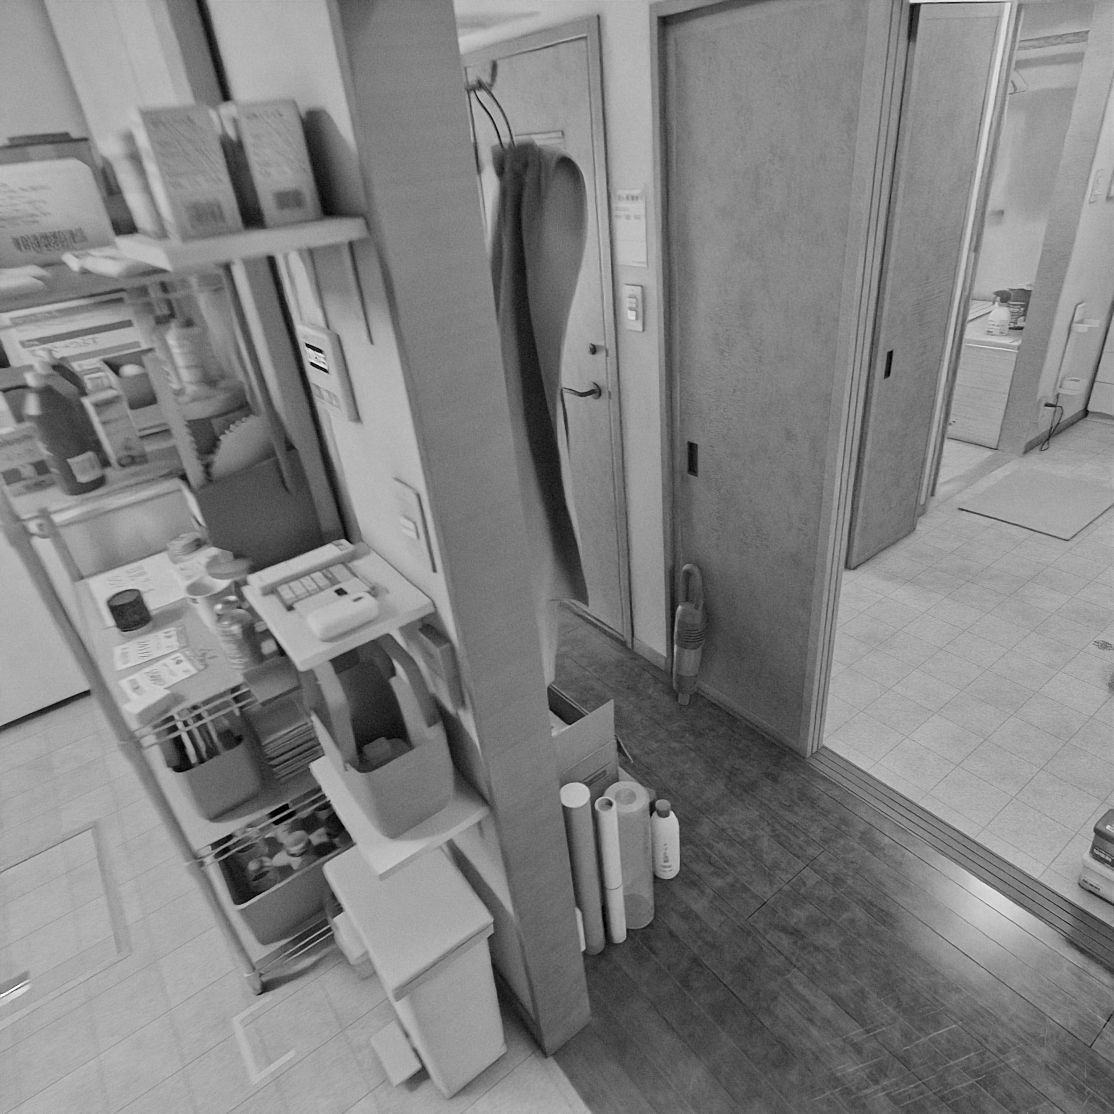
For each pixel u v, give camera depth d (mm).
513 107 2088
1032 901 1704
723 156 1611
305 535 1215
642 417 2143
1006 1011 1510
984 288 4219
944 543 3077
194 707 1687
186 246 673
